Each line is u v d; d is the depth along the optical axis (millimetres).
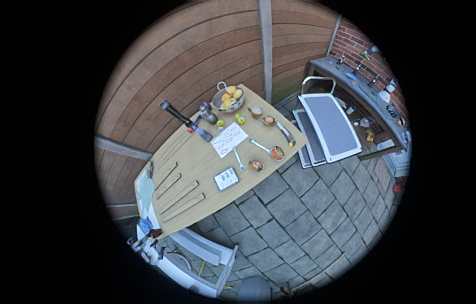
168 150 599
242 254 844
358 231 615
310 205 985
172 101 486
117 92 169
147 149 559
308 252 714
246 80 749
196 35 262
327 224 826
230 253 717
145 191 501
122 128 295
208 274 675
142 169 622
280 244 848
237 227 1018
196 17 176
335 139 609
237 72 631
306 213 956
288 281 528
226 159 500
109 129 213
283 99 1434
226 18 247
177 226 387
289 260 714
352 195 875
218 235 991
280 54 659
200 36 278
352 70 725
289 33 473
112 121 214
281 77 958
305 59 857
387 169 777
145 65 211
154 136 549
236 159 492
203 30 256
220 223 1060
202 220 1096
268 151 476
